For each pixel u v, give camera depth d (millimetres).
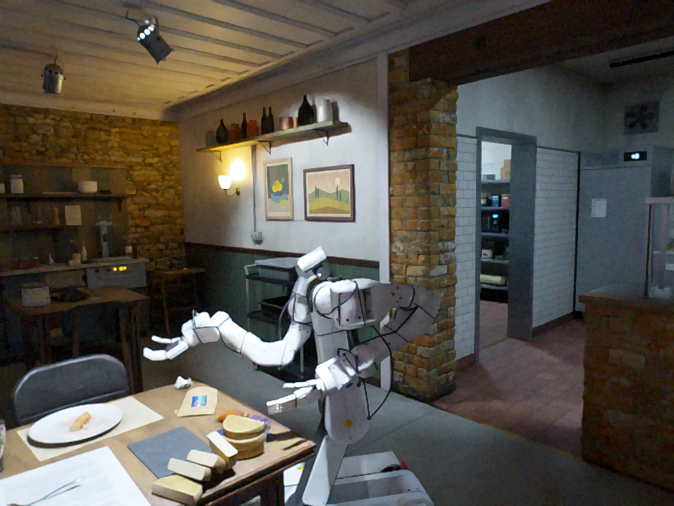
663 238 2648
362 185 3760
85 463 1359
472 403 3481
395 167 3514
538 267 5080
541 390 3694
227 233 5371
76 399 1969
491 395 3618
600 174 5394
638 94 5774
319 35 3425
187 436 1496
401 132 3433
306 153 4228
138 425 1587
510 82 4433
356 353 1523
